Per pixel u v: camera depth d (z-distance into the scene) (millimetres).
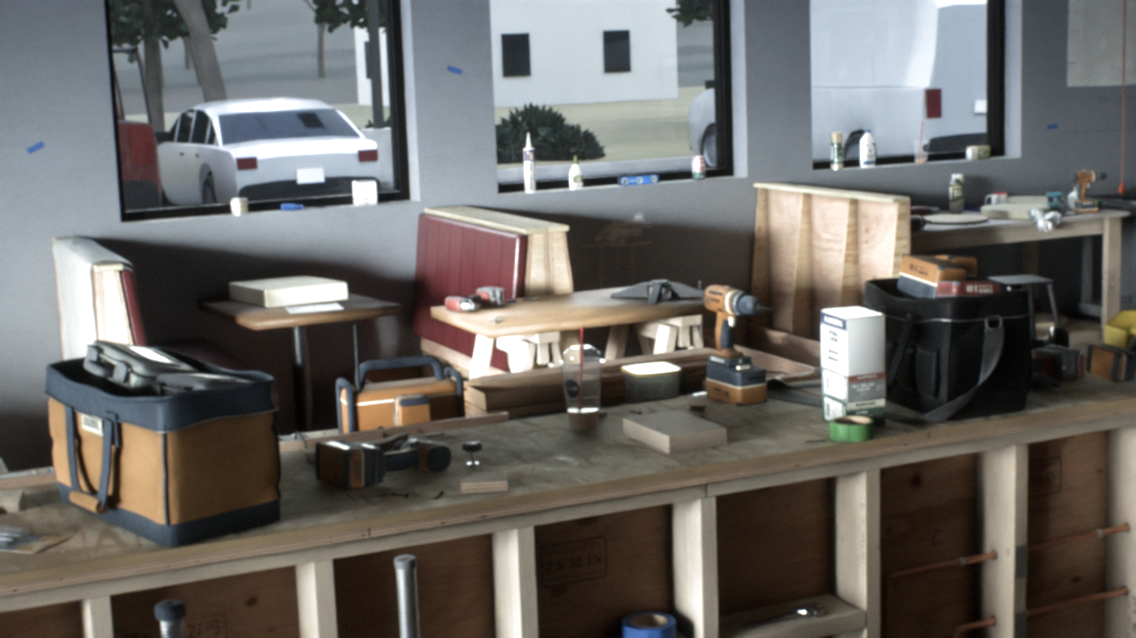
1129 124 9535
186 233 7313
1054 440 3893
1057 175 9357
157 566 2850
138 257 7238
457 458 3427
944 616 3824
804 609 3538
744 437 3517
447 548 3263
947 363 3554
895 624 3766
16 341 7065
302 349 6919
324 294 6922
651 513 3450
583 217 8129
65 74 7000
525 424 3717
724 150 8590
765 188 8512
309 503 3118
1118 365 3909
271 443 2952
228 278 7421
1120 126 9508
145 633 3028
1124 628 3978
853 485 3546
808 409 3762
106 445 2918
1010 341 3596
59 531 2986
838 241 7974
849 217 7783
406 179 7857
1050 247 9407
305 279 7228
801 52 8527
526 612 3200
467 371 7504
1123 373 3920
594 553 3406
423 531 3083
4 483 3418
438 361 4084
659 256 8338
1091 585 4008
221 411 2879
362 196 7673
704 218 8418
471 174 7848
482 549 3296
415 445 3340
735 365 3858
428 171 7755
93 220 7134
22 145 6965
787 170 8589
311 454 3433
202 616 3069
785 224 8398
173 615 1786
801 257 8181
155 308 7300
